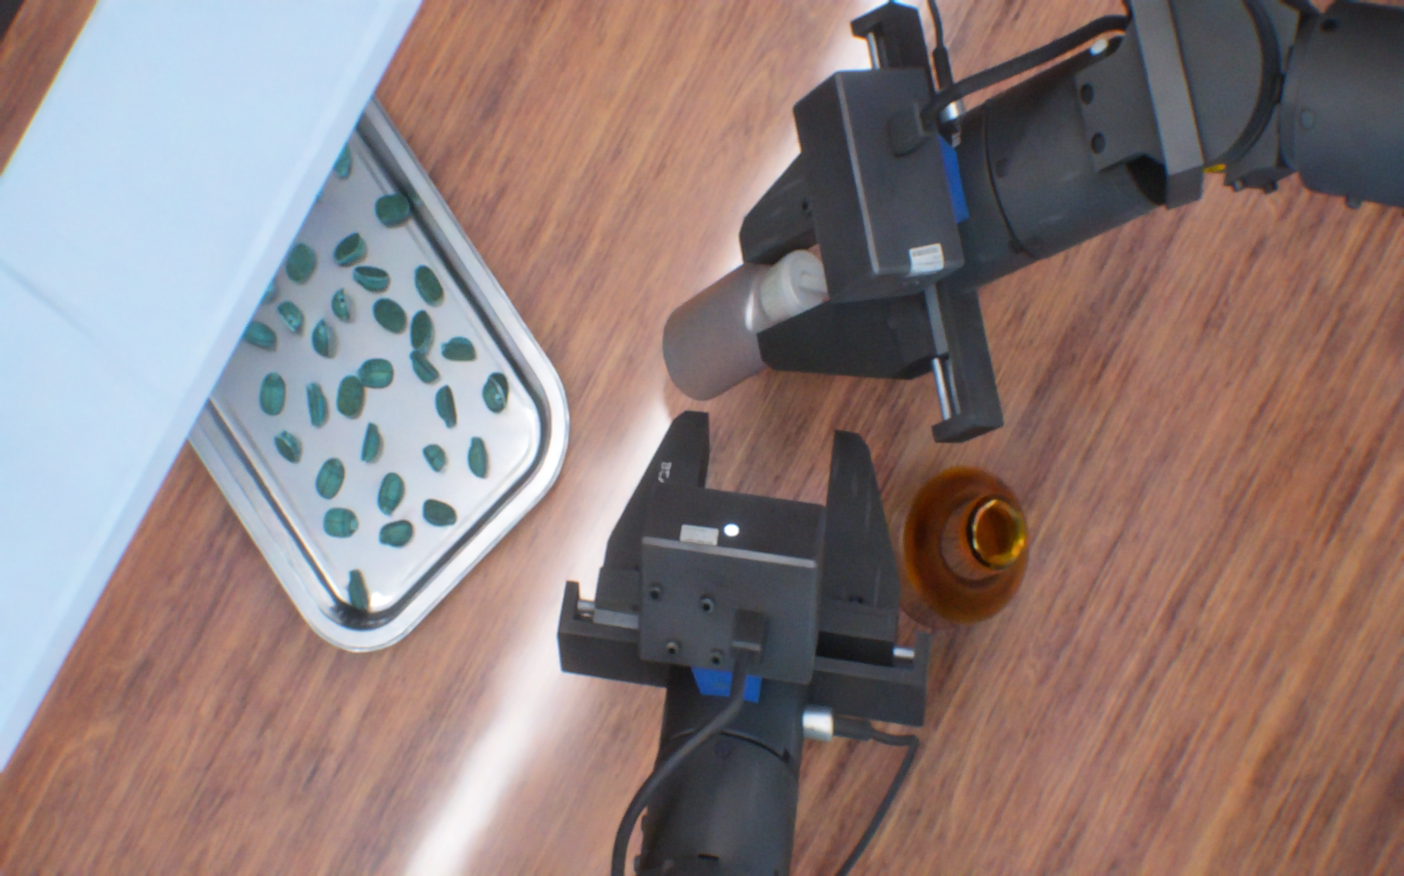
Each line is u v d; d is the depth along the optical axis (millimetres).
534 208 1246
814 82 1251
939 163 936
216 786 1228
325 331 1225
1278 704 1232
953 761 1230
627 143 1249
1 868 1226
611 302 1244
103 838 1227
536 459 1238
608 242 1245
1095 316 1244
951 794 1229
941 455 1239
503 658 1233
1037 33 1253
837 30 1252
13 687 345
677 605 886
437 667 1232
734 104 1250
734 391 1241
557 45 1252
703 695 933
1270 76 898
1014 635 1234
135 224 349
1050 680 1233
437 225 1208
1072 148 943
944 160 950
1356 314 1244
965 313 1000
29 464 347
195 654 1232
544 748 1230
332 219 1245
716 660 891
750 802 911
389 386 1240
